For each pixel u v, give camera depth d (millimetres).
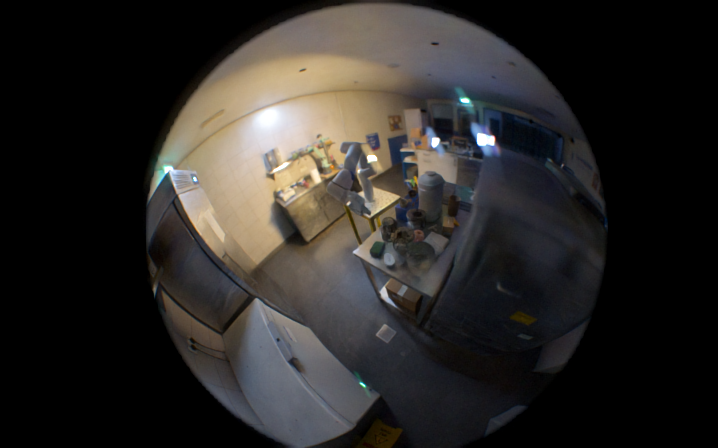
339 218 2882
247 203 1759
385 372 929
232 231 1641
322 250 2293
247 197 1727
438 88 2428
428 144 2536
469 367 751
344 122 2575
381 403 665
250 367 364
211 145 832
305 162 2358
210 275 481
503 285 293
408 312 1196
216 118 490
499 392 353
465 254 346
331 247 2307
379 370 953
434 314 742
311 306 1578
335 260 2088
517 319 297
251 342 507
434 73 1366
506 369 530
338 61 811
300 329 1063
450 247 807
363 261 965
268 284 1217
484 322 452
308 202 2109
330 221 2578
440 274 697
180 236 257
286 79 799
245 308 735
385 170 4207
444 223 858
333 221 2846
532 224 167
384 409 605
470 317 504
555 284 145
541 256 172
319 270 1996
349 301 1578
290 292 1766
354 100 2444
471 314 485
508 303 305
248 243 1948
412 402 629
